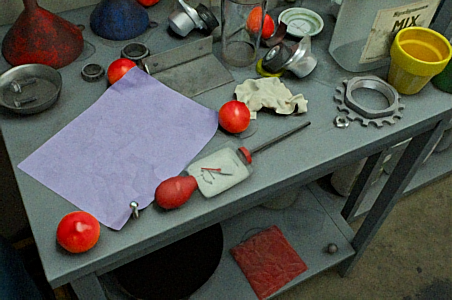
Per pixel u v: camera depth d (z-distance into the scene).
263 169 0.756
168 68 0.889
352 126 0.828
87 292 0.744
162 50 0.925
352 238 1.476
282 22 0.946
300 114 0.839
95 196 0.704
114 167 0.740
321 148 0.792
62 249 0.650
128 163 0.746
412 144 1.053
